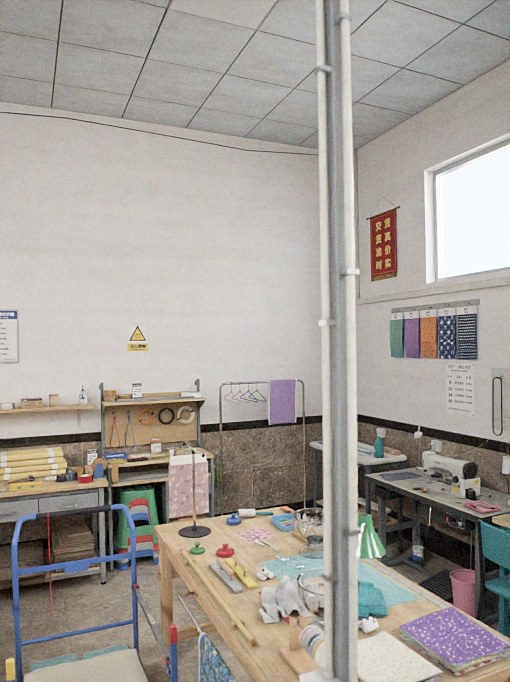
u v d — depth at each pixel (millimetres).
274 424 5155
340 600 1234
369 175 5225
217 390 4947
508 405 3712
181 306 4808
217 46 3491
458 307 4116
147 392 4678
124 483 4174
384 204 5014
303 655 1631
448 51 3564
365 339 5337
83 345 4456
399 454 4466
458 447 4155
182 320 4811
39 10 3049
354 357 1217
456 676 1526
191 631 2935
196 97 4229
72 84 3960
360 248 5392
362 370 5392
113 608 3537
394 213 4860
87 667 2426
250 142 5093
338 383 1233
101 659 2478
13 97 4132
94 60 3629
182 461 2891
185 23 3226
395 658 1585
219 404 4673
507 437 3740
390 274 4926
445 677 1524
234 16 3155
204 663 1883
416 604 1978
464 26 3268
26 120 4269
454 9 3093
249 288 5084
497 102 3759
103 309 4524
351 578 1218
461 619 1772
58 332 4373
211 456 4460
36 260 4304
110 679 2340
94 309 4493
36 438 4272
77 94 4122
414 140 4600
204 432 4863
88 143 4473
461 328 4090
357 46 3506
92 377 4485
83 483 3856
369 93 4189
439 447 4310
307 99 4290
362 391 5396
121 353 4586
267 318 5161
